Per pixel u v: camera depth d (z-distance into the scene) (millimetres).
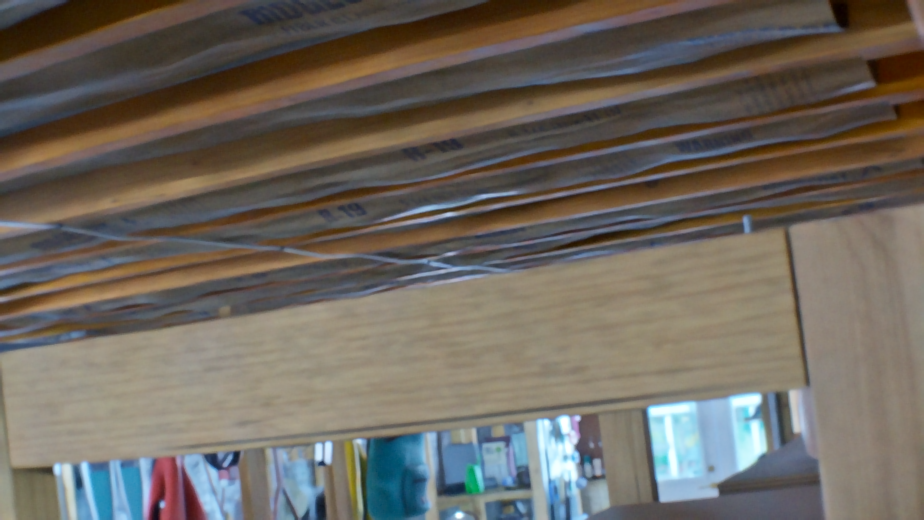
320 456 3483
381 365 539
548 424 8482
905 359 445
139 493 6298
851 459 452
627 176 2014
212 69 1201
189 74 1191
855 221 456
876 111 1696
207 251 2231
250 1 1002
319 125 1553
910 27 1251
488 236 2565
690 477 9728
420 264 2963
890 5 1261
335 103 1340
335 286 3132
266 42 1122
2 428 636
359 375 543
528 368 510
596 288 499
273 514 3479
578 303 502
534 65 1238
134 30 940
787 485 1606
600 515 1543
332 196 1894
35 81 1112
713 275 479
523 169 1799
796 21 1125
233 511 7137
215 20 1033
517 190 1923
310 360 554
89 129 1323
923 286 444
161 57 1083
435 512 8796
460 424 522
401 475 3799
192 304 3273
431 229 2501
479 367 519
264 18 1044
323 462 3447
